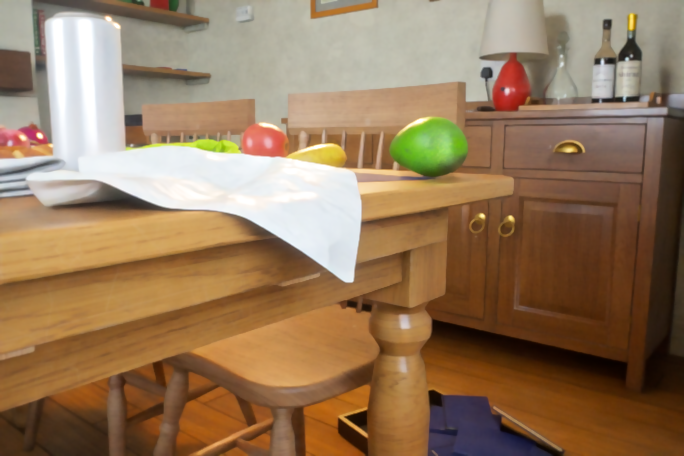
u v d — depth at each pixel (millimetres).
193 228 345
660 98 1938
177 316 451
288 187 432
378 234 551
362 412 1631
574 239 1938
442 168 655
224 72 3667
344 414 1608
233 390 877
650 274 1798
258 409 1744
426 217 615
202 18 3636
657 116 1726
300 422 1360
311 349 979
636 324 1841
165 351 445
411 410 734
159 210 355
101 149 543
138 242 318
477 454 1378
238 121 1501
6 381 357
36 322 314
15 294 304
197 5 3762
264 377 862
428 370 2044
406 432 734
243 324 505
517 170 2035
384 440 742
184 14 3534
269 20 3364
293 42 3264
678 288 2168
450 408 1599
